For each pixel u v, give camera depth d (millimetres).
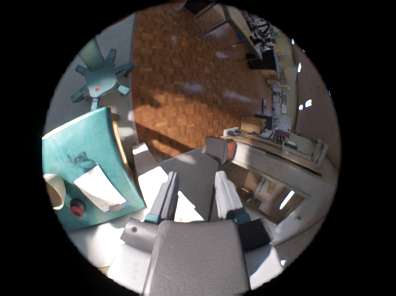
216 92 1514
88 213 249
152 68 775
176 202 98
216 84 1449
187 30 653
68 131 147
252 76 2295
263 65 1552
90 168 263
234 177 3413
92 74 277
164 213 62
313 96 1160
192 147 1586
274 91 5432
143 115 963
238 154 1596
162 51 712
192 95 1259
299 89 2988
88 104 477
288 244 523
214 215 2964
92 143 253
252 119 2085
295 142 1565
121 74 592
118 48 380
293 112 4766
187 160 1610
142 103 902
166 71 894
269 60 1252
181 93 1148
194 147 1613
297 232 504
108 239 251
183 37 713
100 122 258
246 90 2197
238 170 3447
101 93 418
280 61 3255
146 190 387
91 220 260
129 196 443
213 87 1433
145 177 475
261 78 3021
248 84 2206
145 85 831
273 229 1019
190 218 267
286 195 2439
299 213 588
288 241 589
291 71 1657
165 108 1100
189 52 909
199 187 2102
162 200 74
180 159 1512
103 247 183
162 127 1166
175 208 90
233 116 2075
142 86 815
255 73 2434
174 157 1427
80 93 282
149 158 677
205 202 2602
